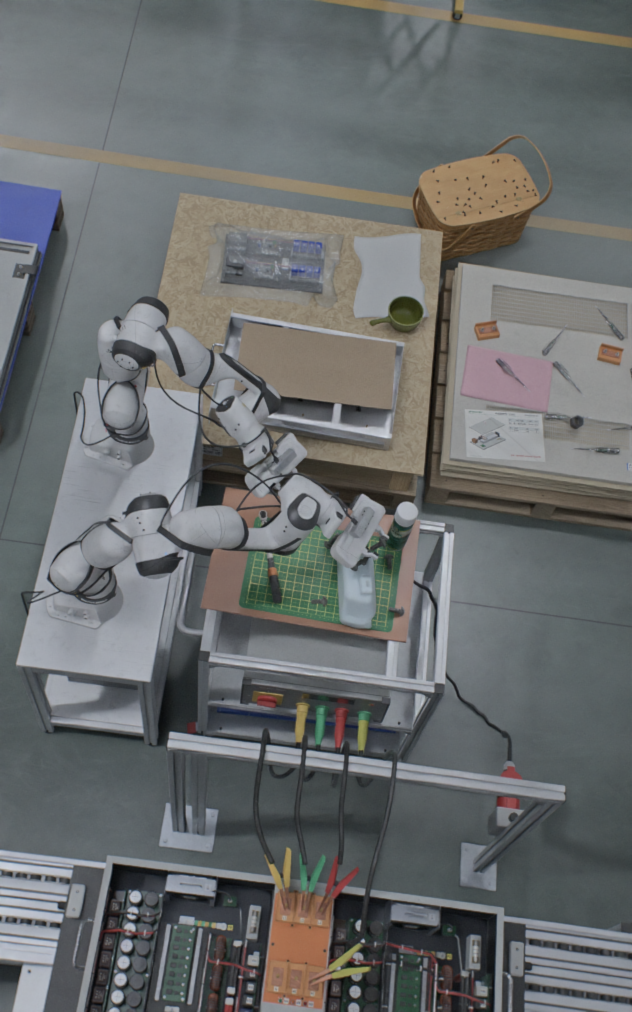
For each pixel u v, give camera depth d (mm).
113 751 4036
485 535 4562
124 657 3488
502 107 5651
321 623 3418
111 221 5108
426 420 4428
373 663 3569
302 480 3198
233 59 5631
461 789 3100
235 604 3420
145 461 3802
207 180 5267
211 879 3101
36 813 3917
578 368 4661
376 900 3103
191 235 4733
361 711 3612
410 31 5834
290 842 3950
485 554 4523
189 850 3907
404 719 3694
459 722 4200
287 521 3122
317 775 4063
